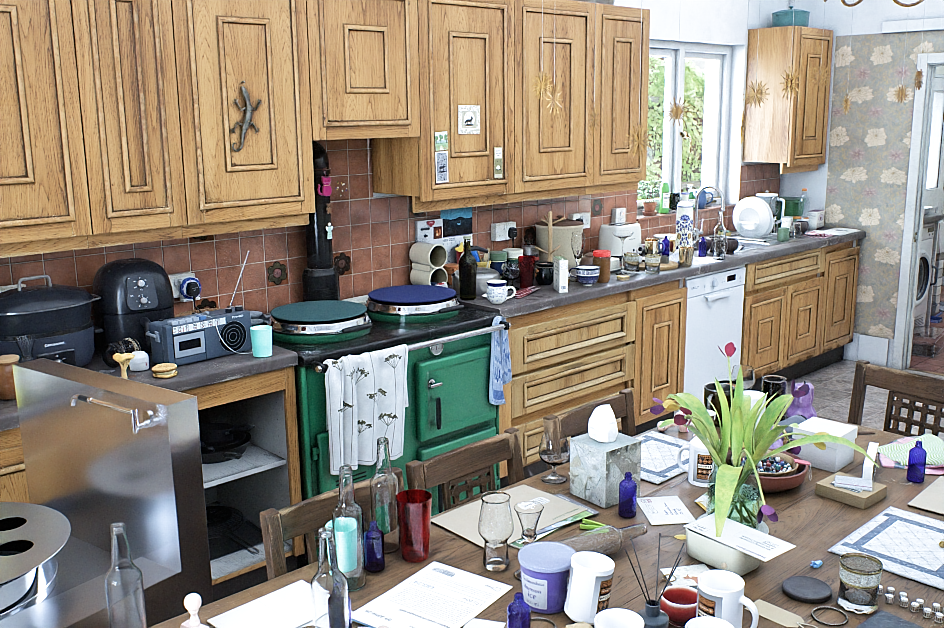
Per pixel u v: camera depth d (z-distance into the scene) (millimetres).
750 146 6258
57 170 2922
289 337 3457
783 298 5670
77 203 2979
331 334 3454
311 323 3446
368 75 3685
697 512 2328
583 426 2788
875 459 2521
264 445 3513
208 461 3356
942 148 8727
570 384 4396
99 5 2934
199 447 2215
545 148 4442
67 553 2375
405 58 3795
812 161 6281
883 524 2235
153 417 2160
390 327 3704
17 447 2682
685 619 1790
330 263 3957
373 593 1957
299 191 3543
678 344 4959
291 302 3998
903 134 6014
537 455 4295
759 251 5446
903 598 1873
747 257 5273
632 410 2944
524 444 4215
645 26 4833
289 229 3937
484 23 4065
